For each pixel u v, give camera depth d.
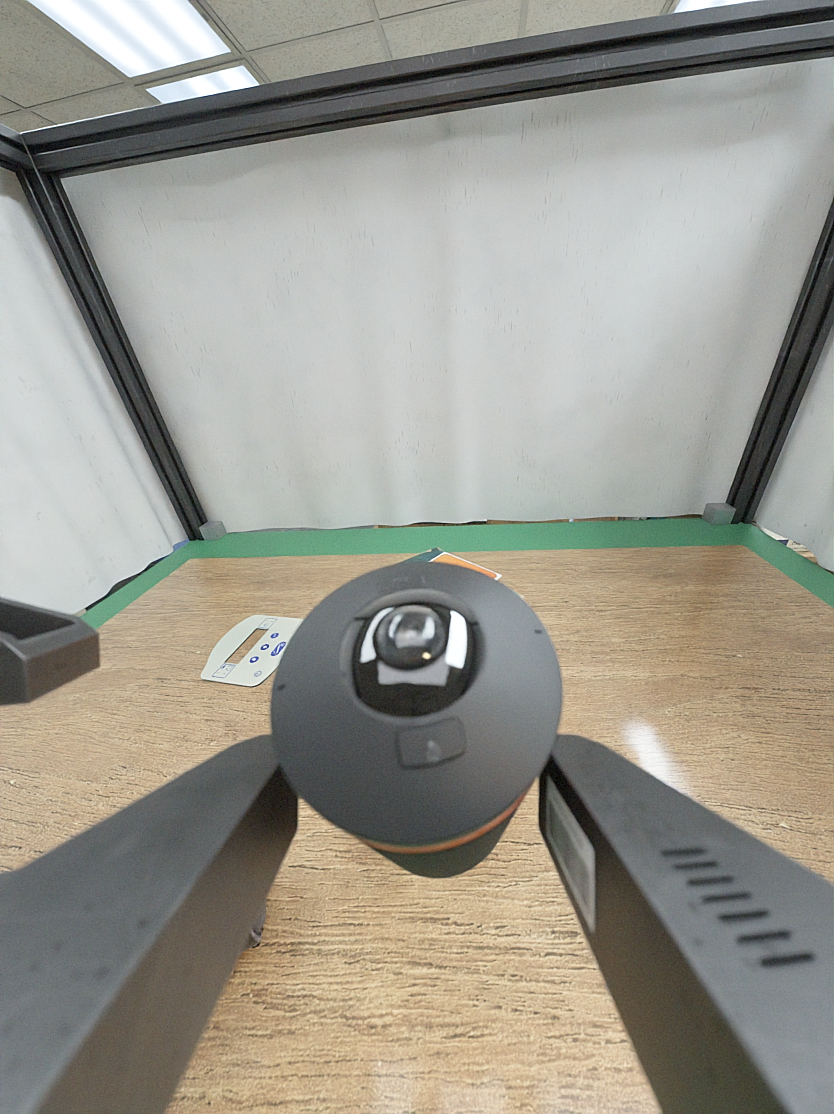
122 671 0.489
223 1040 0.210
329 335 0.661
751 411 0.665
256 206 0.575
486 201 0.552
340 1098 0.190
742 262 0.559
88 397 0.647
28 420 0.567
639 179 0.523
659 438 0.707
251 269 0.622
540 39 0.430
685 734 0.353
